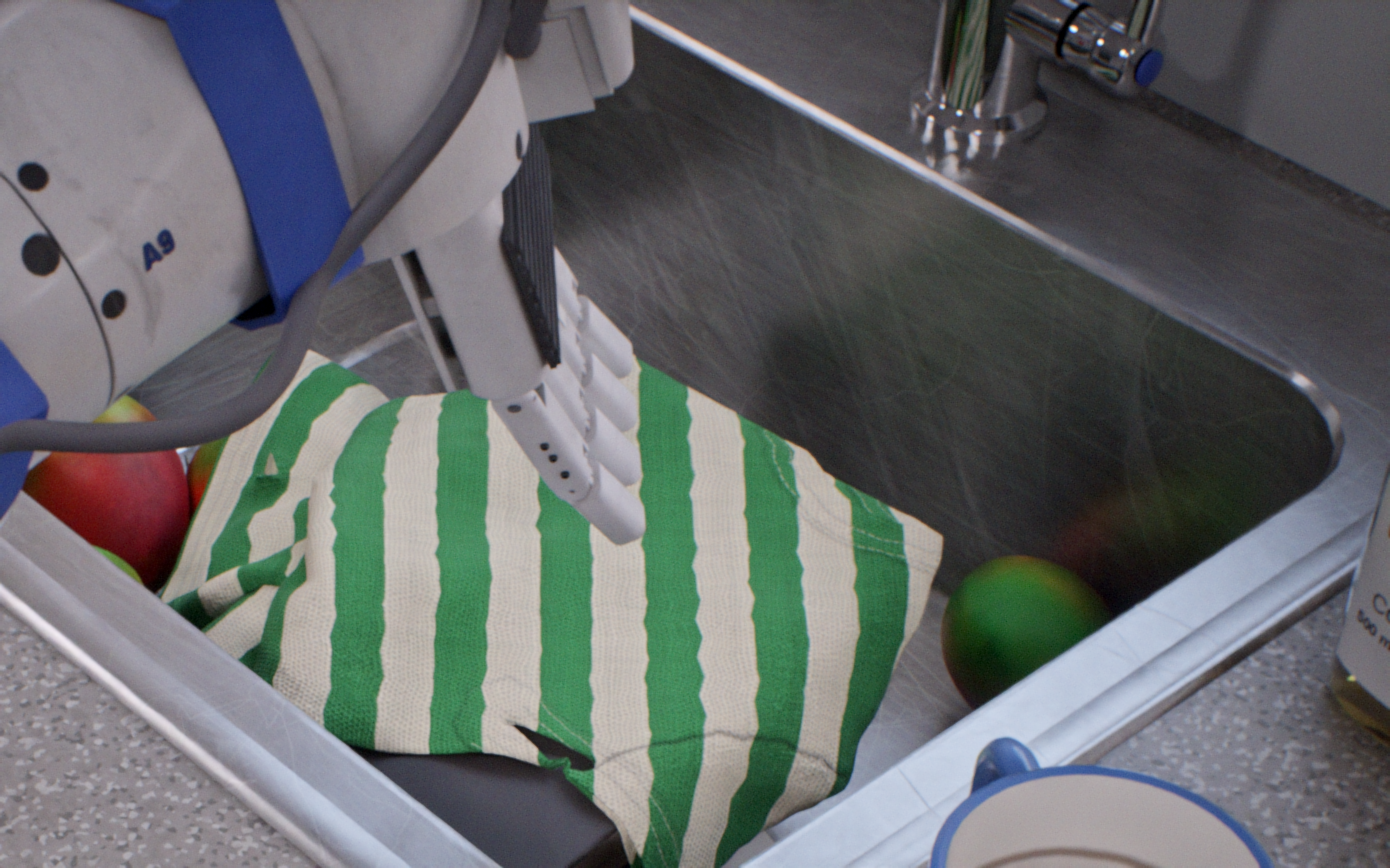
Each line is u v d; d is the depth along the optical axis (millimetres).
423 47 609
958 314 1153
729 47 1198
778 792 1023
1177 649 941
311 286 614
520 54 633
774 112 1181
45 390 579
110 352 587
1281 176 1140
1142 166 1139
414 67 610
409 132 618
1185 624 951
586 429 883
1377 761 910
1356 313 1072
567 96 728
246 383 1305
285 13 591
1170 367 1086
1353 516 990
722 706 1011
